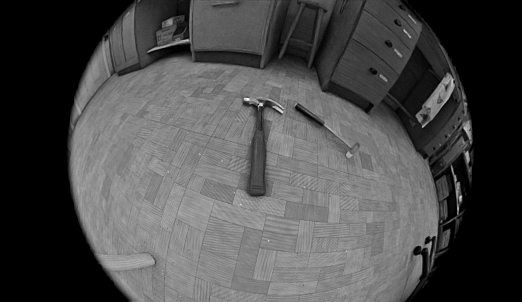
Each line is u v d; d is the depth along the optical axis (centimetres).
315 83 63.3
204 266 16.2
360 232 25.0
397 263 17.0
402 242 22.2
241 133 34.7
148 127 29.4
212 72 51.8
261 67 59.6
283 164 32.1
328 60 54.4
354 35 28.6
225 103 40.3
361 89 48.8
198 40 44.1
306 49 85.1
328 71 53.0
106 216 9.8
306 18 59.8
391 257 19.3
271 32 43.9
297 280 17.6
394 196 33.3
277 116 41.0
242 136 34.3
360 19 20.7
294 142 36.5
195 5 23.8
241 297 13.6
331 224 25.7
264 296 14.6
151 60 59.5
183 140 30.0
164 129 30.4
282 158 33.0
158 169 24.2
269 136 36.0
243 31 41.4
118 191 16.4
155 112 33.1
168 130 30.6
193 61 57.3
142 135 27.4
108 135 22.0
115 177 17.6
